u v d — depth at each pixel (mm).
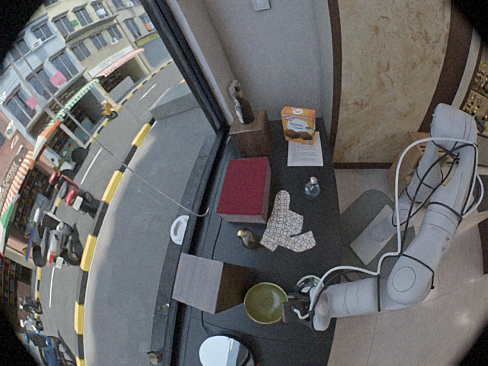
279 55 829
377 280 188
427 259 116
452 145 135
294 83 995
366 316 646
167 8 368
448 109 120
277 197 683
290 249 561
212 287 343
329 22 403
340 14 344
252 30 697
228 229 674
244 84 1067
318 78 915
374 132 843
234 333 440
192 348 424
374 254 621
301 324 405
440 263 553
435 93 414
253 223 657
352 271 225
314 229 571
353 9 300
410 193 335
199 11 517
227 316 483
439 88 373
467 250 425
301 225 584
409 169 737
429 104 494
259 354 374
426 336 312
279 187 708
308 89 1013
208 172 829
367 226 705
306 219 601
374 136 870
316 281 464
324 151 734
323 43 610
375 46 407
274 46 777
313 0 446
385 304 163
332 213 579
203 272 369
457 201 104
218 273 359
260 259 573
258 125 687
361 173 1170
